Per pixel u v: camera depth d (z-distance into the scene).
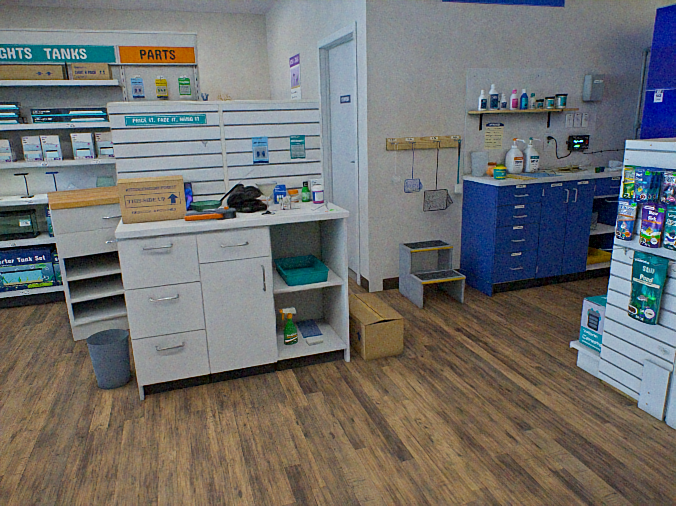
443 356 2.929
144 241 2.357
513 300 3.769
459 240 4.184
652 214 2.182
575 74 4.131
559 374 2.691
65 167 4.132
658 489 1.860
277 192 2.893
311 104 2.907
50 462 2.109
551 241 3.891
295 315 3.207
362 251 4.074
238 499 1.871
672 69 3.708
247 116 2.810
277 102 2.841
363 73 3.649
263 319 2.642
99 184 4.243
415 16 3.606
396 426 2.282
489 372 2.733
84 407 2.511
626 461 2.012
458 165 3.902
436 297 3.878
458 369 2.775
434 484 1.917
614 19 4.140
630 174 2.270
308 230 3.096
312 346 2.864
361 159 3.873
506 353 2.943
